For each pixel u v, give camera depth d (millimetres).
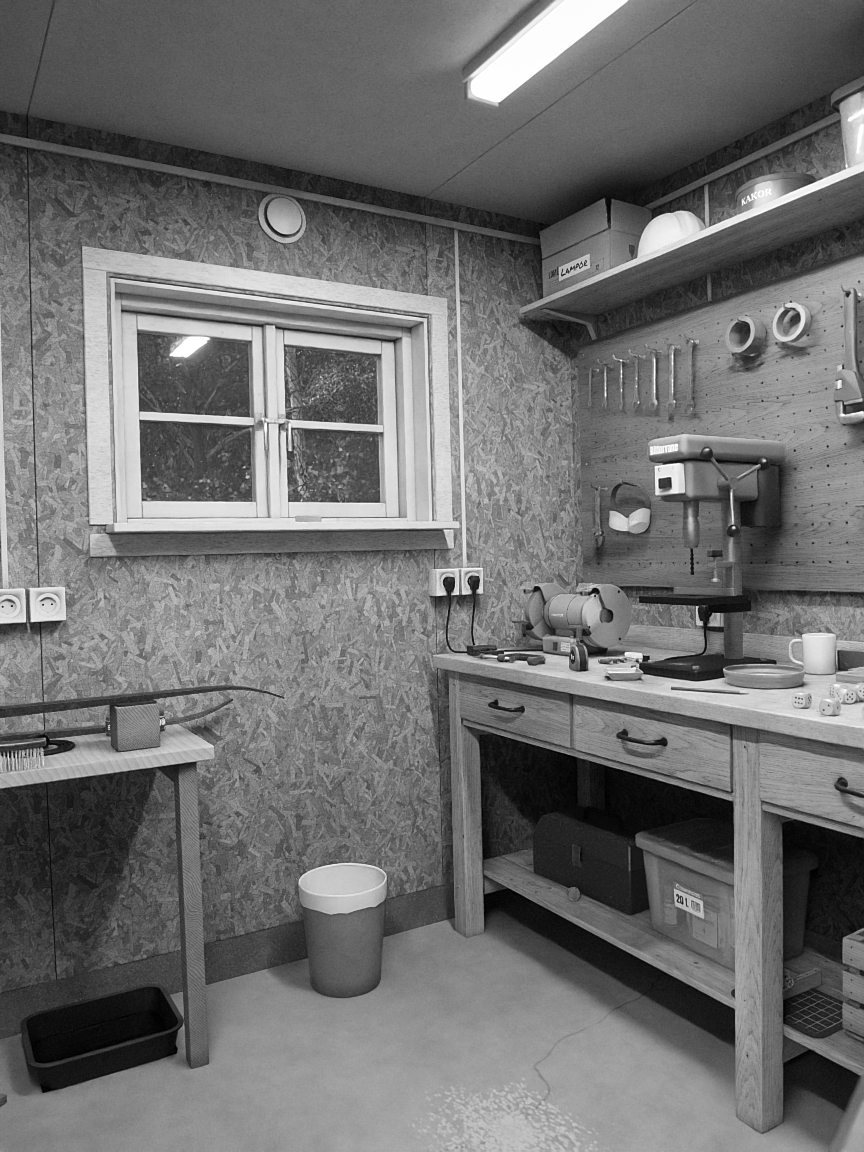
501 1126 1814
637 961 2542
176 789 2056
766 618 2442
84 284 2284
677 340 2656
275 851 2571
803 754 1646
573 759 3152
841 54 2028
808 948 2138
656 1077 1969
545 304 2856
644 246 2498
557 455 3110
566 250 2795
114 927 2334
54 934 2259
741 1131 1769
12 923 2205
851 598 2212
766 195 2134
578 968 2511
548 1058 2061
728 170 2482
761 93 2206
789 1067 1986
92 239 2301
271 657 2564
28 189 2221
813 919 2334
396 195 2772
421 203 2819
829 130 2212
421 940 2727
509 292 3000
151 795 2386
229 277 2485
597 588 2619
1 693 2193
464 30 1912
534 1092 1929
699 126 2380
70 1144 1779
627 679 2125
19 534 2214
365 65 2042
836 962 2059
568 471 3136
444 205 2865
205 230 2457
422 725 2828
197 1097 1938
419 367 2865
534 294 3056
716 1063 2015
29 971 2225
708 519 2576
